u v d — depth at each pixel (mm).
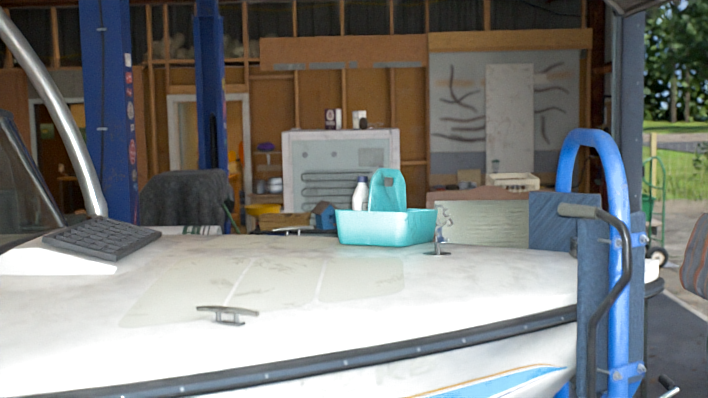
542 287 1984
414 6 13388
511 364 2089
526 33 9904
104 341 1611
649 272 2200
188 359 1554
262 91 10242
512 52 9963
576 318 1957
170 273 2048
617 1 8442
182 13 13555
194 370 1552
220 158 8276
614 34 8678
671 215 13506
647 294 2152
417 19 13411
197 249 2373
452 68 10014
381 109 10205
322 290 1903
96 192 3188
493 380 2082
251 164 10262
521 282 2005
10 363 1521
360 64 10054
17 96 10274
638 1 7959
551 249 2548
